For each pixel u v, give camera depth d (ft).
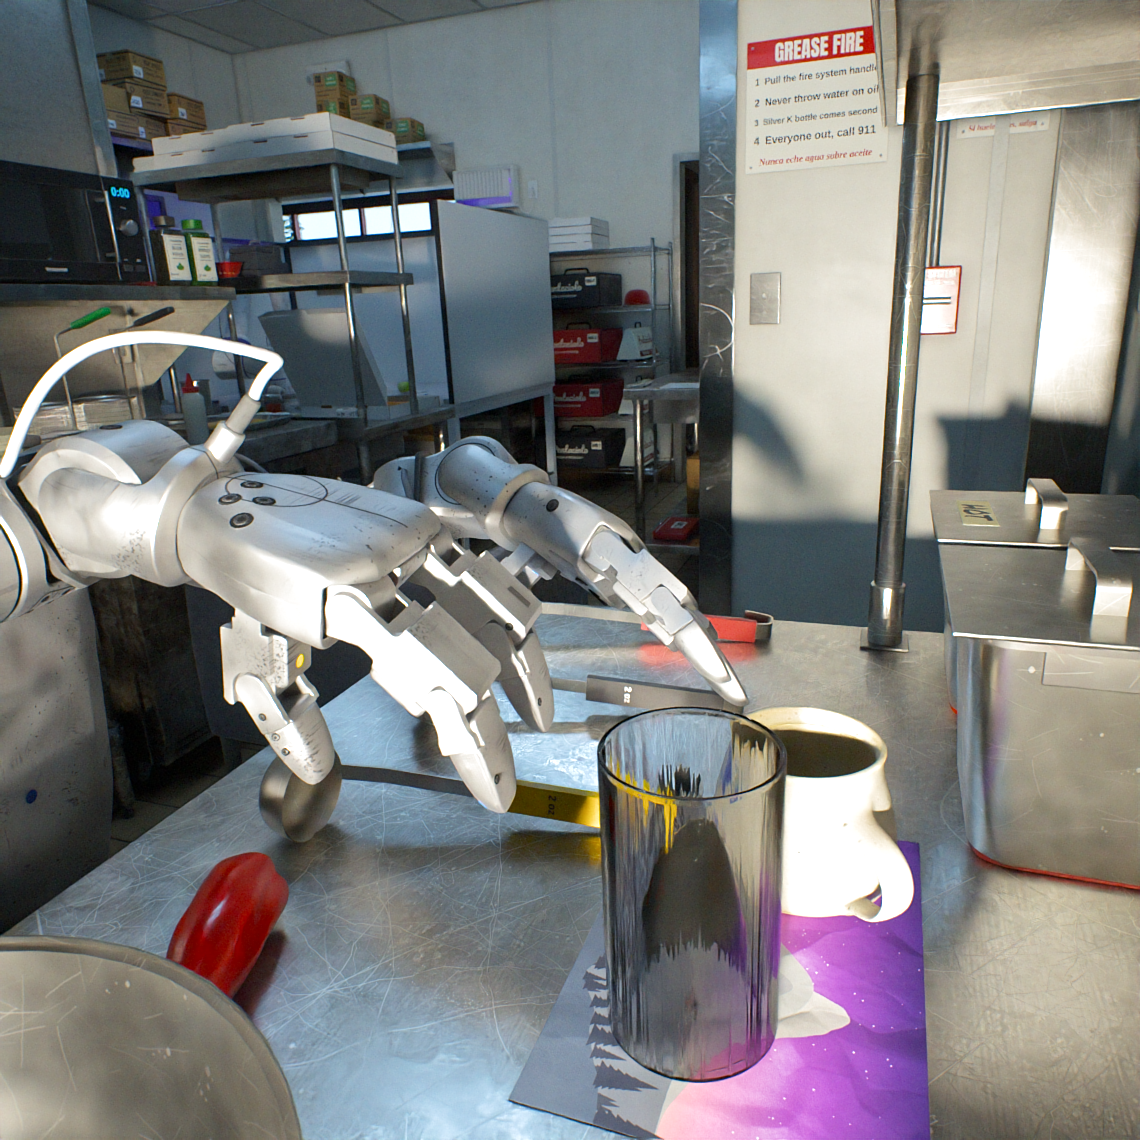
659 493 18.954
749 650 2.691
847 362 6.417
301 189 9.643
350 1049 1.280
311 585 0.945
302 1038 1.304
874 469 6.576
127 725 7.258
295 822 1.845
